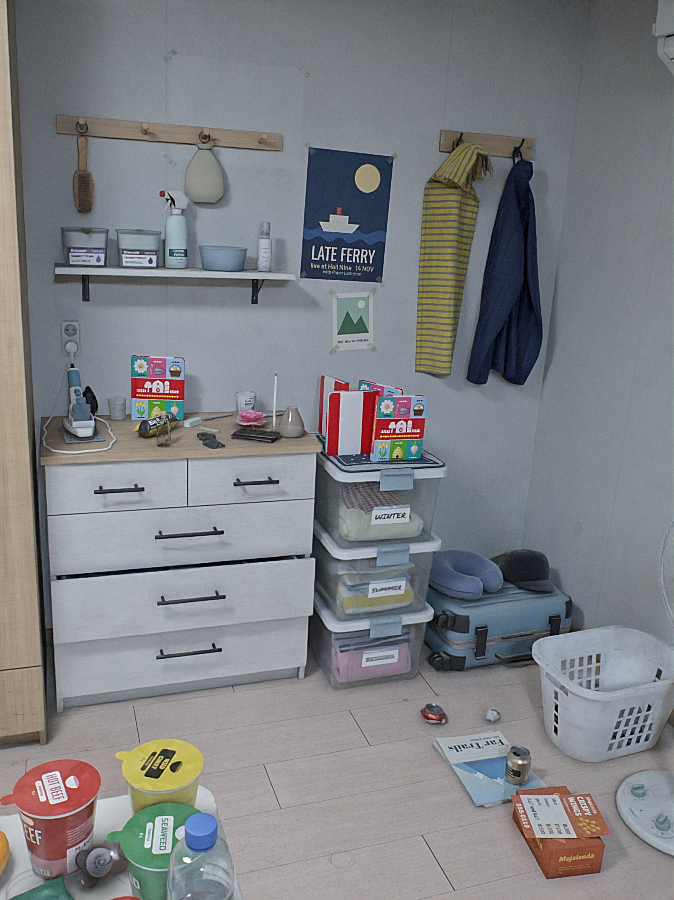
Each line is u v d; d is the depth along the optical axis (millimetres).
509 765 2206
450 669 2794
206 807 1080
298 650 2627
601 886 1902
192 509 2370
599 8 2737
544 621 2828
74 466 2222
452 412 3072
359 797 2154
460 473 3161
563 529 3071
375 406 2464
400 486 2452
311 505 2493
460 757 2318
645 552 2642
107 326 2571
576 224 2914
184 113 2467
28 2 2251
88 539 2293
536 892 1875
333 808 2108
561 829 1956
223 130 2503
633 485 2684
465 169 2644
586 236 2863
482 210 2878
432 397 3025
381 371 2927
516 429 3188
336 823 2057
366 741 2386
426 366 2955
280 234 2668
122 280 2546
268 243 2543
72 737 2327
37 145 2361
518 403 3157
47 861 936
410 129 2710
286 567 2481
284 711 2507
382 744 2377
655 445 2577
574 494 2996
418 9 2606
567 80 2843
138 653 2444
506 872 1929
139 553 2355
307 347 2810
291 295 2739
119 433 2434
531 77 2797
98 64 2353
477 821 2090
